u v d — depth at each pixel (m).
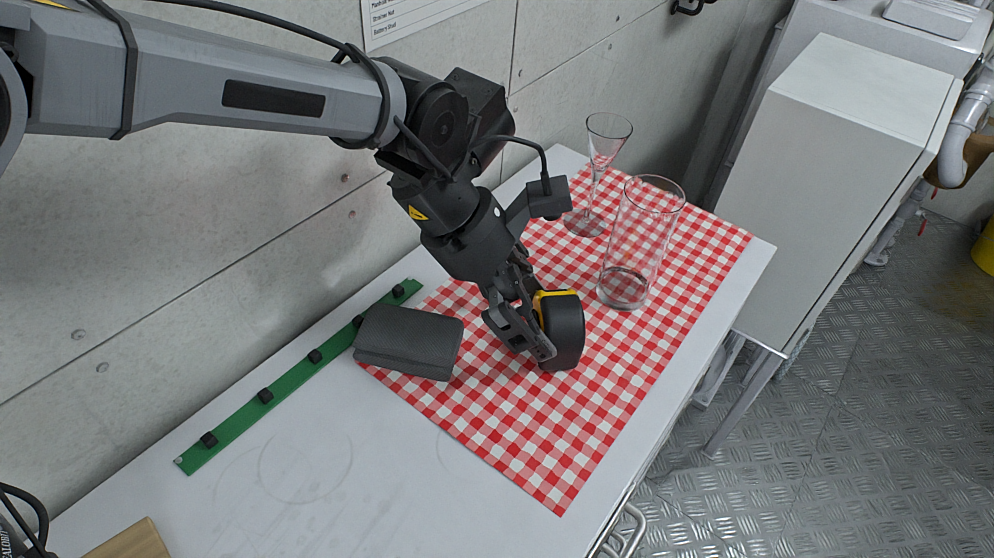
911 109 0.952
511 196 0.805
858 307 2.031
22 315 0.382
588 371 0.611
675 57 1.216
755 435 1.642
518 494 0.515
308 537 0.475
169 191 0.424
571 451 0.547
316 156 0.525
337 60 0.367
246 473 0.507
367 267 0.677
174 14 0.367
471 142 0.434
